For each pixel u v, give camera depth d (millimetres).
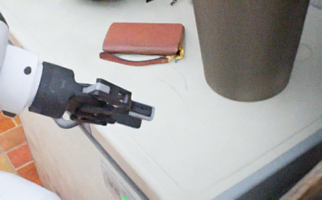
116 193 1067
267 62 910
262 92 964
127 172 949
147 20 1249
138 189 930
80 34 1243
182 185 857
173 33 1157
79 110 789
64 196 1627
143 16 1265
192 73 1076
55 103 745
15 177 469
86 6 1338
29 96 745
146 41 1148
